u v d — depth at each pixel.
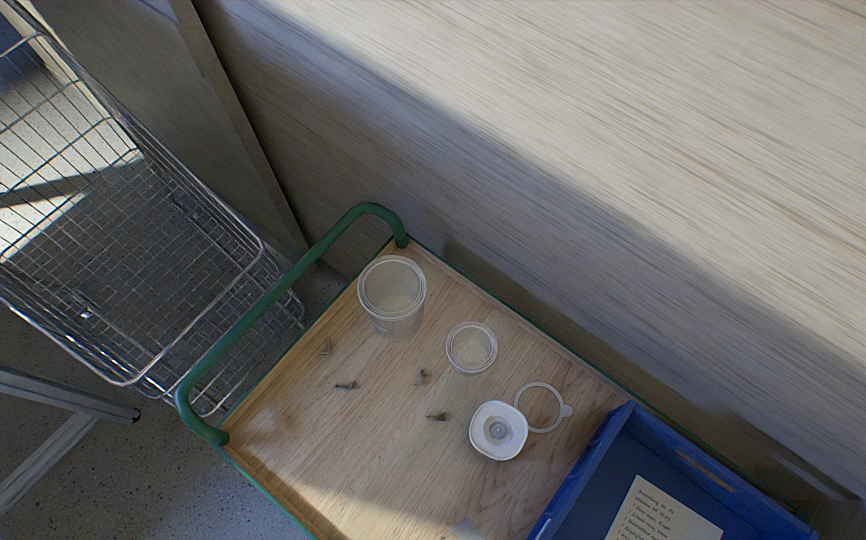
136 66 1.314
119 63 1.401
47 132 2.223
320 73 0.889
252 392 0.888
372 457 0.863
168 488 1.657
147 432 1.726
